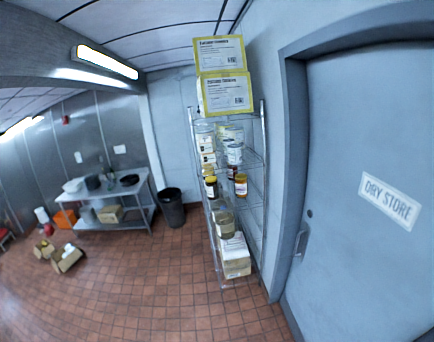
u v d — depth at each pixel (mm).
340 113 532
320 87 609
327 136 641
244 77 933
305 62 658
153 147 2746
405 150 275
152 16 830
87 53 741
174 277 1846
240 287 1639
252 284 1654
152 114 2670
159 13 813
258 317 1239
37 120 2266
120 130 2674
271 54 753
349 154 524
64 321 877
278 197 1023
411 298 145
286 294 1183
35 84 489
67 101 2314
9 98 852
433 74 116
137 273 1887
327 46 415
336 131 578
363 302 362
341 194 591
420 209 218
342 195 584
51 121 2358
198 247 2345
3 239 1575
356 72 393
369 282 369
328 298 610
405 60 190
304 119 752
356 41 307
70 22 511
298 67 664
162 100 2616
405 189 281
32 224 2529
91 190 2429
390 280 271
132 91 1917
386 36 198
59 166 2680
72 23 531
